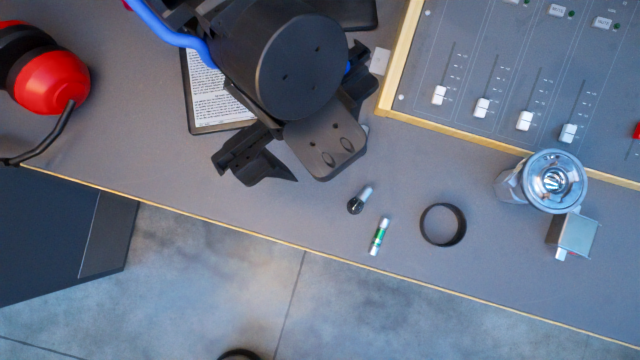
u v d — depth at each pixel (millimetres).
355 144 251
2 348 1208
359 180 532
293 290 1252
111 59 541
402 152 538
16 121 528
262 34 185
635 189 537
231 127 526
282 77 198
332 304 1251
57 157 524
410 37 496
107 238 1093
